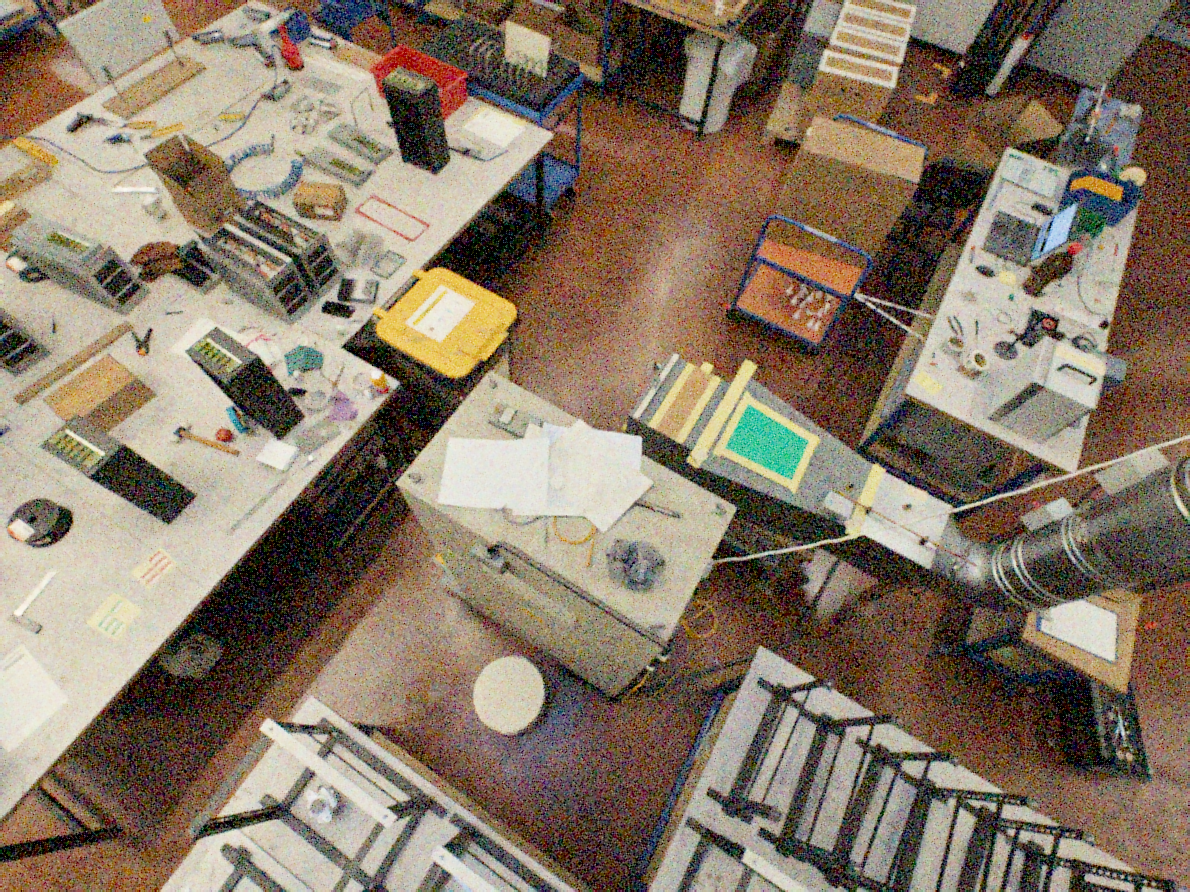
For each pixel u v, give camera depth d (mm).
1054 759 2942
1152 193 4915
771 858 1987
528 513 1651
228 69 3726
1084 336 3059
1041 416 2653
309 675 2954
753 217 4566
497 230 4045
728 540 3193
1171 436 3839
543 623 2214
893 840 2027
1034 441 2776
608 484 1690
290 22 3915
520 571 1701
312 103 3593
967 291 3183
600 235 4404
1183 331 4249
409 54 3674
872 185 3040
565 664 2853
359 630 3062
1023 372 2678
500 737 2870
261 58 3747
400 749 2678
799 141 4816
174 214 3163
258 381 2309
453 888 1910
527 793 2770
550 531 1634
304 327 2873
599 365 3878
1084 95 4131
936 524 2476
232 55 3802
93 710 2090
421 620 3099
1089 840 1644
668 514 1663
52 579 2285
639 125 4998
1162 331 4240
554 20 4980
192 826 1508
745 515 2728
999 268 3271
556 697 2962
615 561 1598
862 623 3200
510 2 5251
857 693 3038
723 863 1975
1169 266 4539
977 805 2087
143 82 3597
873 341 4075
